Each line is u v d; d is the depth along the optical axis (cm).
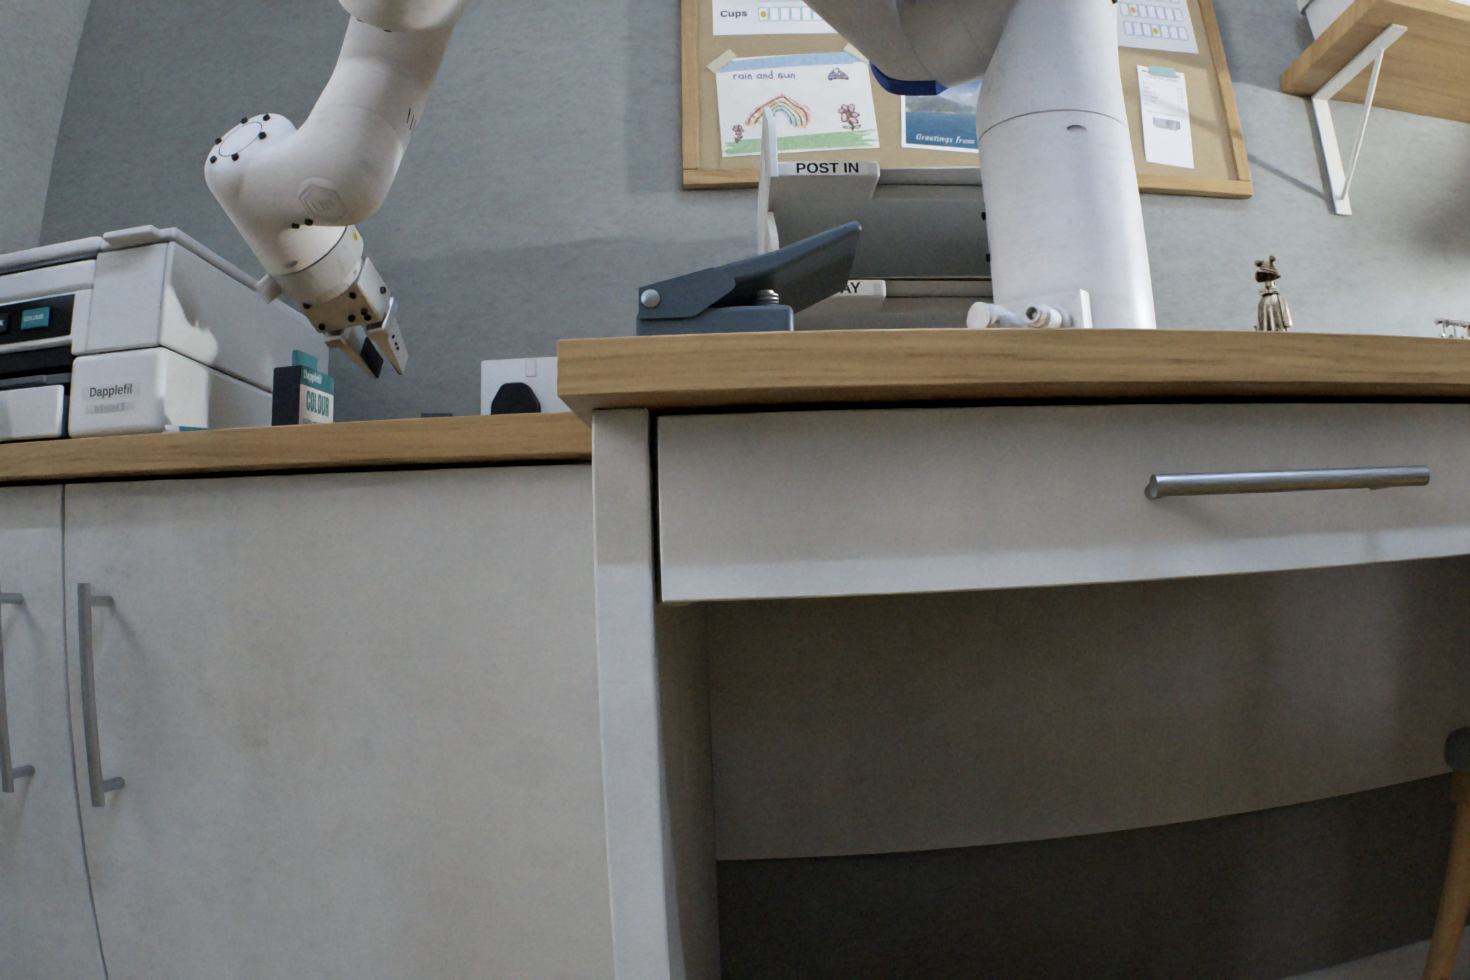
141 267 68.9
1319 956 103.1
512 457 62.2
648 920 44.0
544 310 109.9
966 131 110.9
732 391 43.5
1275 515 46.0
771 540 45.7
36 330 68.3
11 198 103.4
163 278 69.0
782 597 45.5
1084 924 103.8
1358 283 111.1
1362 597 102.2
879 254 92.5
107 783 58.6
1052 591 102.2
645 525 45.8
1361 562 45.8
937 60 63.4
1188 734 100.8
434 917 60.3
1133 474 46.1
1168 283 110.7
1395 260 111.5
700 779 78.9
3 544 62.3
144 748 61.0
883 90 111.4
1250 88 113.4
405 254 110.5
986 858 104.6
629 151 111.7
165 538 62.4
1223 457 46.2
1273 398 47.7
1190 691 101.2
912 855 104.6
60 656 61.6
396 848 60.7
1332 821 104.8
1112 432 46.3
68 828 60.3
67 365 68.8
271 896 60.2
